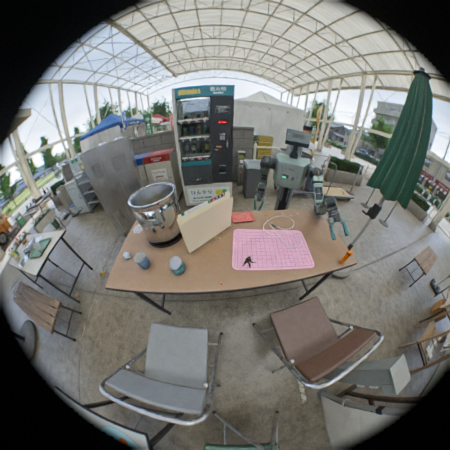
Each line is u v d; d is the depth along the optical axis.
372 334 0.349
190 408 0.180
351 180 3.699
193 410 0.174
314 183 1.021
